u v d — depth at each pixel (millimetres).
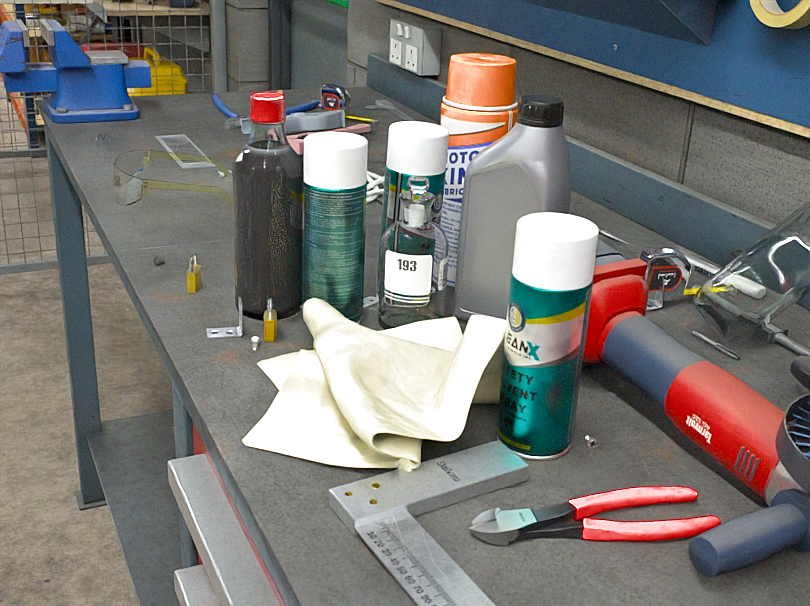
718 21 1160
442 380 854
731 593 640
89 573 1950
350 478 740
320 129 1649
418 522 694
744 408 740
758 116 1125
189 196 1353
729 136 1198
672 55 1240
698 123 1244
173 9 3104
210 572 780
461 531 687
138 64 1765
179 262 1126
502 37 1605
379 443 718
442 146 974
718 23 1161
